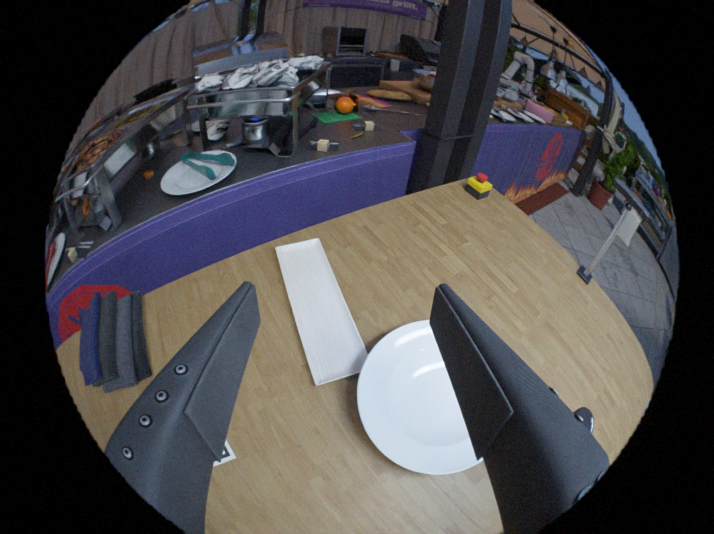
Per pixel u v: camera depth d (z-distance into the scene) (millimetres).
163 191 674
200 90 617
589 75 3099
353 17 2706
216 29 1865
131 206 625
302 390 482
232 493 326
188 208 653
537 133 1756
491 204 945
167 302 559
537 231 881
